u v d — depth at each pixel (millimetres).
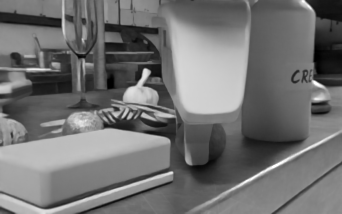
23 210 233
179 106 259
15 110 711
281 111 426
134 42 3600
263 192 320
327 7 2130
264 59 425
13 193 240
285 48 418
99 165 244
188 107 250
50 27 3095
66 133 371
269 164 344
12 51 2863
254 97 436
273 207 339
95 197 244
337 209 520
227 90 251
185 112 253
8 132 370
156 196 266
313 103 655
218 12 251
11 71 732
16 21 2832
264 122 432
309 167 408
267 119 430
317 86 658
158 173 285
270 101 427
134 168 266
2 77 719
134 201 257
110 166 251
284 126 428
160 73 2719
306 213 422
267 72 425
